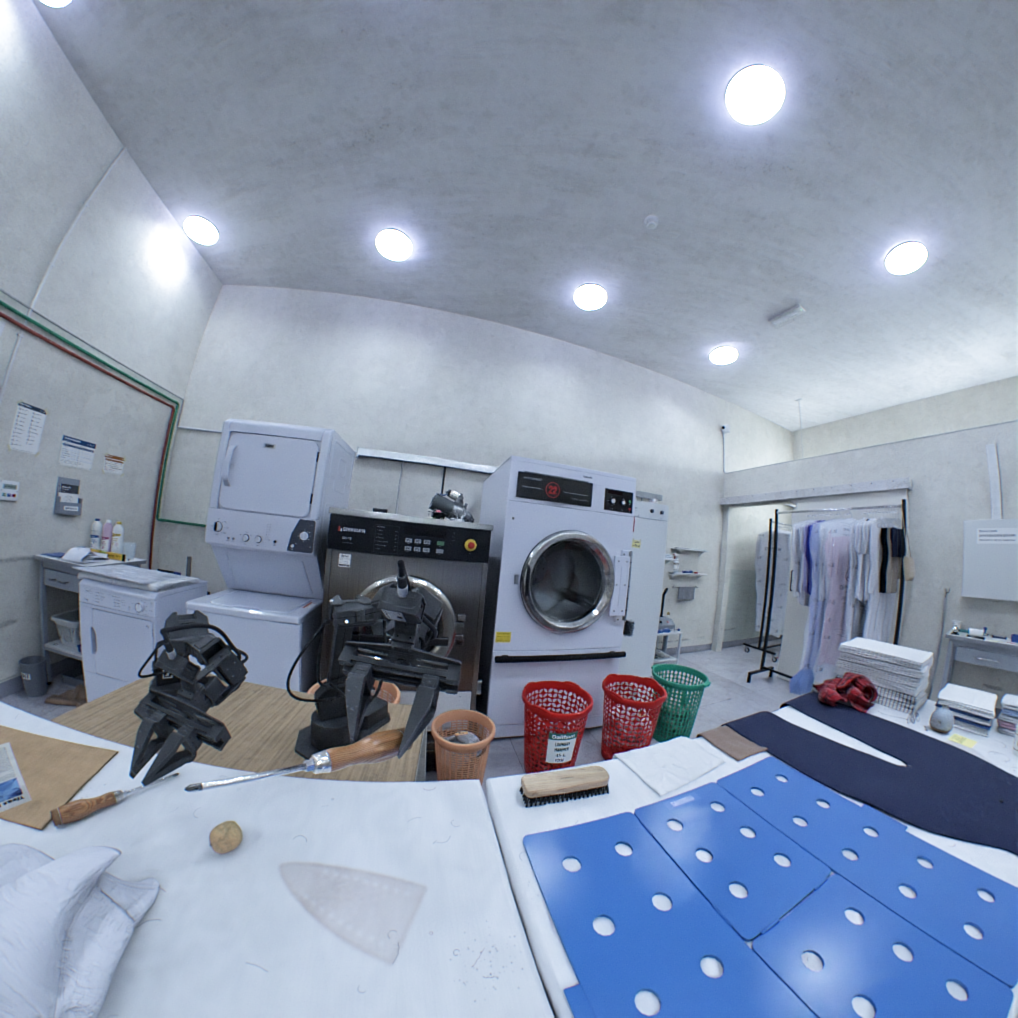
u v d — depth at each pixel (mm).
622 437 3706
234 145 1115
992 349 1555
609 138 1281
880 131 702
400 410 2977
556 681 1848
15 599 849
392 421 2952
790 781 515
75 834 164
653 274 2331
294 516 1609
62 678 1055
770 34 529
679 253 2053
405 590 321
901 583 1798
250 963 148
